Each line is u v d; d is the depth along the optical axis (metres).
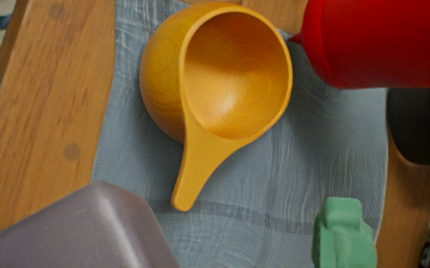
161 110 0.355
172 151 0.413
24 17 0.349
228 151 0.360
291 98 0.471
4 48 0.365
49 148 0.364
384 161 0.542
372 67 0.363
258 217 0.457
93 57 0.376
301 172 0.482
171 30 0.350
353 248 0.214
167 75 0.344
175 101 0.344
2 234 0.086
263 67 0.406
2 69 0.353
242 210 0.448
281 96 0.387
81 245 0.083
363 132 0.523
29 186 0.358
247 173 0.449
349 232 0.222
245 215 0.450
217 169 0.436
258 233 0.457
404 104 0.516
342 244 0.214
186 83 0.404
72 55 0.368
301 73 0.475
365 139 0.525
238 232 0.449
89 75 0.376
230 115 0.413
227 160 0.440
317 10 0.386
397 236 0.565
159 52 0.349
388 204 0.552
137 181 0.399
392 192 0.554
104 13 0.378
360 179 0.525
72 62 0.369
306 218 0.489
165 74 0.345
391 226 0.558
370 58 0.358
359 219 0.222
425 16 0.315
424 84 0.350
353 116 0.514
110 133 0.385
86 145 0.378
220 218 0.439
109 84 0.384
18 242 0.085
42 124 0.360
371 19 0.348
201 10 0.351
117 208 0.084
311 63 0.400
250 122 0.401
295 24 0.470
